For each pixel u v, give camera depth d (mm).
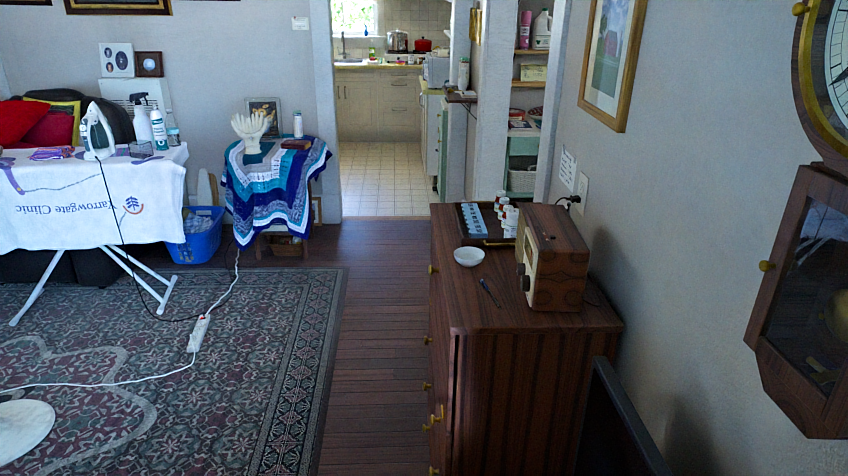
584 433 1080
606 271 1375
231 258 3723
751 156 811
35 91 3434
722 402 888
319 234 4097
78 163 2686
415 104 6243
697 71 954
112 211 2780
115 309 3117
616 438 922
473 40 3580
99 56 3702
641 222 1177
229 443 2226
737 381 848
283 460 2151
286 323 3013
